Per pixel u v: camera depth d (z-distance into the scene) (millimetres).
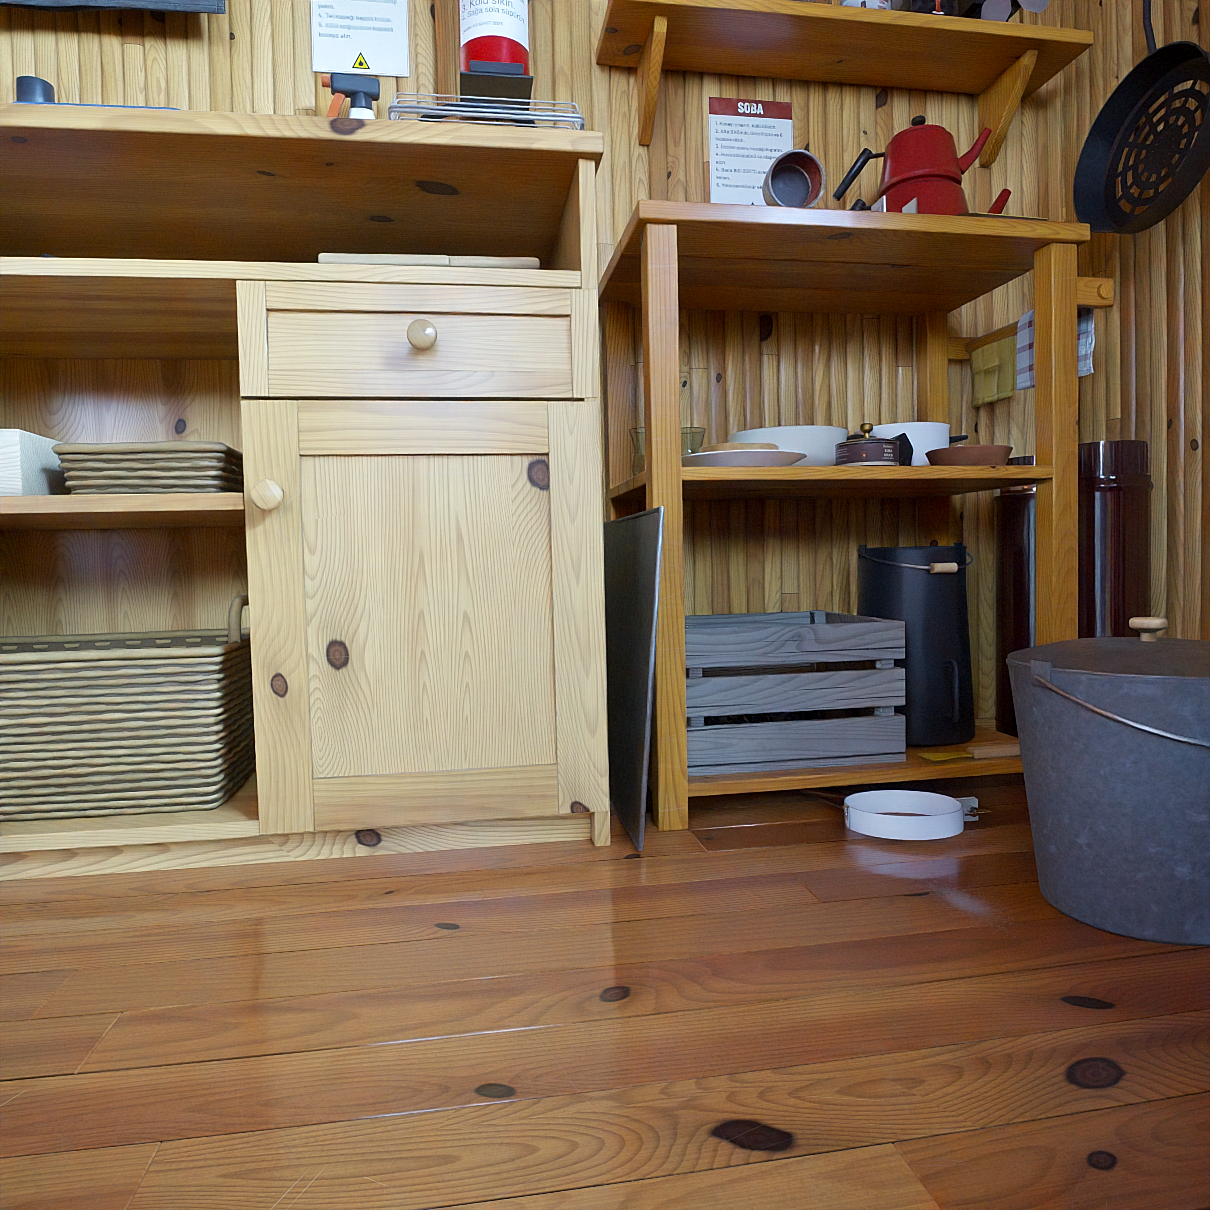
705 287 1312
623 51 1350
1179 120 1253
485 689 1011
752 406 1458
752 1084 557
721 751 1131
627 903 860
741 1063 581
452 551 998
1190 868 717
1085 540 1235
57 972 732
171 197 1071
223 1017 655
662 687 1078
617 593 1256
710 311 1440
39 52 1256
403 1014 655
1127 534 1211
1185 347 1259
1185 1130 497
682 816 1089
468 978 711
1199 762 700
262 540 956
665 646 1076
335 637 981
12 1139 513
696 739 1124
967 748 1192
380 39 1331
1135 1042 590
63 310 1033
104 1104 548
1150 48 1190
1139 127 1326
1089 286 1166
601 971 718
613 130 1402
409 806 994
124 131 905
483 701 1011
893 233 1104
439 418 982
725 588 1464
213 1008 669
